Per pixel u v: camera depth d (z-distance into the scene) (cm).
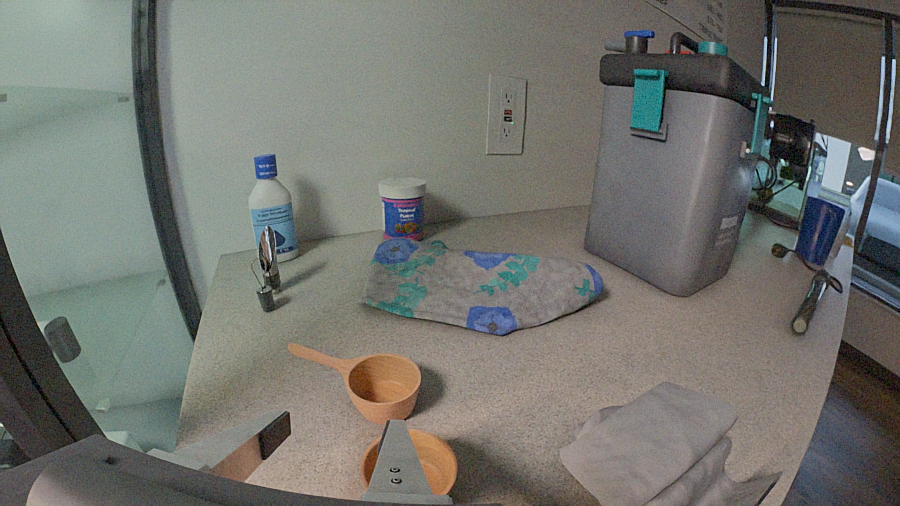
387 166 56.5
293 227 46.7
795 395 21.5
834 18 95.3
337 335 32.5
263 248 37.9
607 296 40.1
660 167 38.1
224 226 48.2
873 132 98.2
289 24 40.4
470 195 65.7
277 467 18.8
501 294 36.2
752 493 12.5
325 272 44.6
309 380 26.6
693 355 29.0
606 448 17.1
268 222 43.7
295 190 51.3
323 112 48.3
